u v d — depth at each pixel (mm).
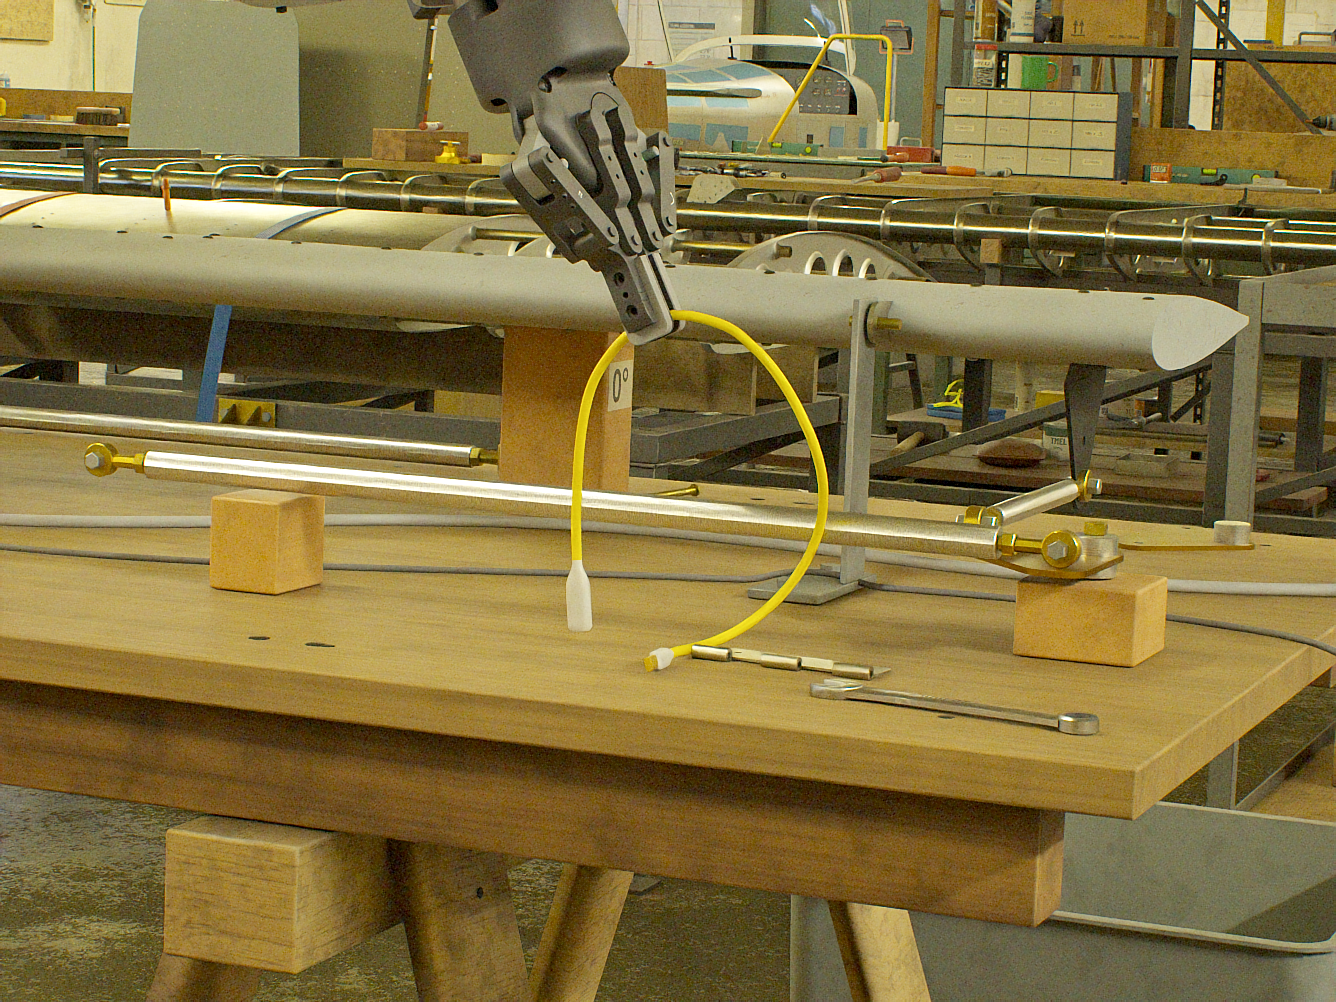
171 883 1471
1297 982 2206
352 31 10003
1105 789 1286
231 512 1626
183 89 9892
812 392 4784
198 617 1549
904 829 1363
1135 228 6215
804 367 4785
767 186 6855
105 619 1532
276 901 1450
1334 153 9326
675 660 1484
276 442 2242
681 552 1841
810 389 4785
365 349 4771
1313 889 2592
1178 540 1961
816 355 4785
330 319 4353
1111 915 2658
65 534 1811
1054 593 1522
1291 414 9645
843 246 4643
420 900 1519
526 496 1582
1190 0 9491
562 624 1572
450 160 7157
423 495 1603
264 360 4838
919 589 1713
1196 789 5123
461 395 6200
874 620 1624
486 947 1538
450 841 1447
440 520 1899
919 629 1602
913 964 2055
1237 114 16042
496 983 1540
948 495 6485
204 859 1463
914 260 6620
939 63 22671
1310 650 1608
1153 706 1417
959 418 9356
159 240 1911
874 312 1691
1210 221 6343
